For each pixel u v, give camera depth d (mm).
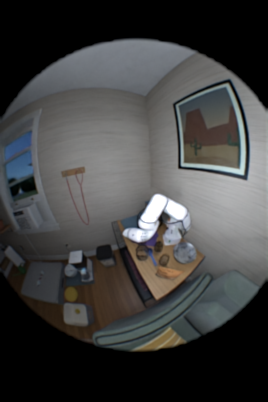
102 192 812
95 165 697
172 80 213
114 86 377
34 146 295
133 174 905
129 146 779
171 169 669
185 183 563
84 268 639
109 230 992
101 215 882
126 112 613
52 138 392
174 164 622
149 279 322
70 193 624
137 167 899
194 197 506
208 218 407
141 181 978
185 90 215
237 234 199
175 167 621
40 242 526
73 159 578
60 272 472
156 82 327
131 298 433
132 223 835
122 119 634
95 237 928
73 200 656
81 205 743
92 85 281
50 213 567
